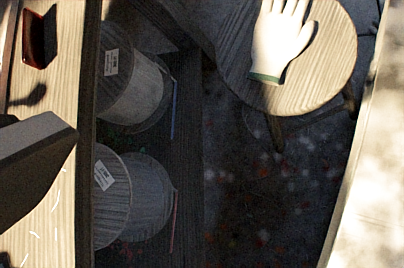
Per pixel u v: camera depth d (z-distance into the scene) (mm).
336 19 731
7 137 51
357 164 492
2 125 59
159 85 1091
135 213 910
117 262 1094
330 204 1098
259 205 1174
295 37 738
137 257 1074
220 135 1256
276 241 1137
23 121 56
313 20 748
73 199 467
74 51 505
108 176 859
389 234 462
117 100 894
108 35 926
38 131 57
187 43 1085
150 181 1003
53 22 530
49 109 504
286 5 755
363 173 487
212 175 1243
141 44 1424
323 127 1141
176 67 1127
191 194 1047
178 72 1121
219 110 1271
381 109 491
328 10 739
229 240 1189
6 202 54
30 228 485
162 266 1043
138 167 996
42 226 478
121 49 904
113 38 919
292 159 1160
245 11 805
